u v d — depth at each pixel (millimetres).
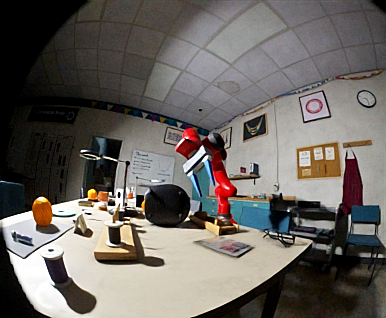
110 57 956
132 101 2419
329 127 1634
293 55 1298
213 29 994
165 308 100
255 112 2888
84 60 636
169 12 577
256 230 563
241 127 3206
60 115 1141
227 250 304
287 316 603
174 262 226
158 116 3191
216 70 1845
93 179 2589
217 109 3117
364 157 1215
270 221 705
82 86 1200
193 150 523
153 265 195
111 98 2056
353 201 1302
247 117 3078
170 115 3324
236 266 238
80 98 1503
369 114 1076
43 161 902
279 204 1938
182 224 576
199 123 3852
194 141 530
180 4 487
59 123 1176
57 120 1101
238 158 3171
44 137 854
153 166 3145
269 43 1178
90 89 1435
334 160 1573
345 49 755
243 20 832
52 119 951
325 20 455
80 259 110
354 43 548
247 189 2855
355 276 823
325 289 813
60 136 1289
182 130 3704
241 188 2992
